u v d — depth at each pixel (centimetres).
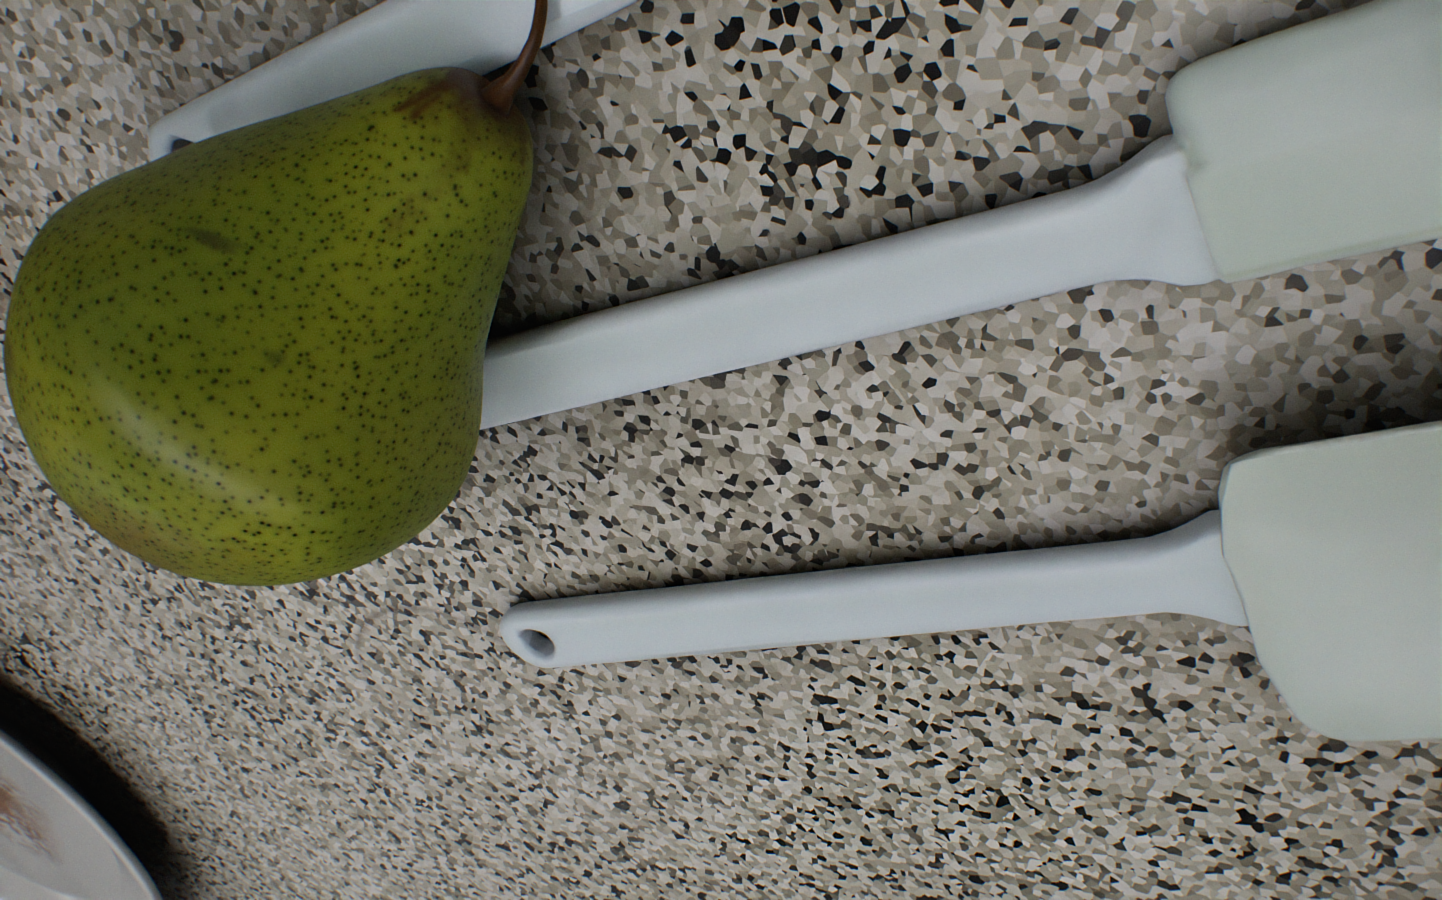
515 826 34.9
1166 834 24.9
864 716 26.2
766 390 21.7
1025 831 26.5
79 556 34.8
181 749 40.3
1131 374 18.8
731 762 29.0
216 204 17.2
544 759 32.1
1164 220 16.2
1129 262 16.7
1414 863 22.8
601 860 34.3
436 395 18.9
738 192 19.4
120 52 22.5
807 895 31.4
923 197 18.3
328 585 30.9
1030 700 24.0
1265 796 23.2
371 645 31.9
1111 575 20.2
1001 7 16.2
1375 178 14.6
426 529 27.9
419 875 39.3
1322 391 17.8
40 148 24.9
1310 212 15.1
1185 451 19.3
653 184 19.9
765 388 21.7
